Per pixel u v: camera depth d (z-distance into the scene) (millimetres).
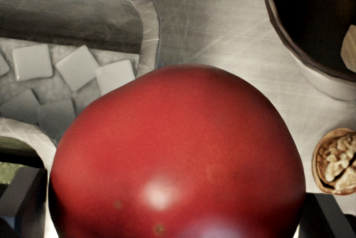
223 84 194
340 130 463
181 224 178
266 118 194
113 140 185
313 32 488
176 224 178
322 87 458
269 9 388
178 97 186
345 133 463
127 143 183
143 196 178
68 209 190
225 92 191
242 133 185
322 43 486
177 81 191
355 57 323
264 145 187
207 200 178
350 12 467
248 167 182
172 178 177
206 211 178
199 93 187
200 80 192
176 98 186
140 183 179
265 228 186
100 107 195
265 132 190
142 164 179
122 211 180
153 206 178
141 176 179
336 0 462
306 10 491
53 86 483
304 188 199
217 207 178
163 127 181
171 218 177
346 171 446
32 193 186
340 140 450
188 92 187
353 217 202
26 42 490
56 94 482
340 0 456
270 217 186
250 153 183
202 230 179
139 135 182
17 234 172
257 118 191
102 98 200
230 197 179
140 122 184
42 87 484
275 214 187
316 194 204
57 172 195
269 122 194
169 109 184
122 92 197
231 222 180
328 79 407
